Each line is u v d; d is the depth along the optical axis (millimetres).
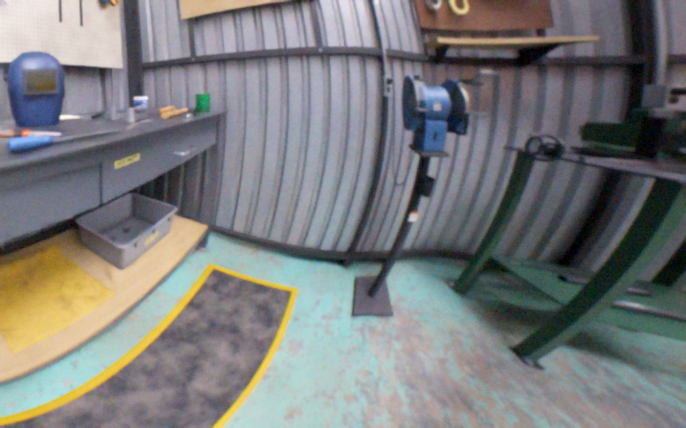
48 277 872
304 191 834
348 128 627
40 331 573
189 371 415
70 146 483
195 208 1432
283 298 572
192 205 1439
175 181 1552
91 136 590
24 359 451
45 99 808
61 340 542
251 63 1083
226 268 967
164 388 365
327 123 750
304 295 503
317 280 531
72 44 1337
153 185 1735
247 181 1130
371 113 484
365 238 374
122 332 701
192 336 593
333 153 702
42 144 476
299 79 863
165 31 1548
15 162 373
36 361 447
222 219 1252
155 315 770
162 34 1554
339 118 675
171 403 276
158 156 728
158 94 1634
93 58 1444
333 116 707
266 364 253
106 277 865
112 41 1551
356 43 532
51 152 436
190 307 763
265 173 1040
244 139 1158
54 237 1206
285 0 826
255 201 1097
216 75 1269
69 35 1321
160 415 226
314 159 800
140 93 1725
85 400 362
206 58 1281
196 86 1388
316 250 681
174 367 458
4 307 677
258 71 1056
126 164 622
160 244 1064
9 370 396
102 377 473
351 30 546
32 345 514
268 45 987
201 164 1407
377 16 323
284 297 574
